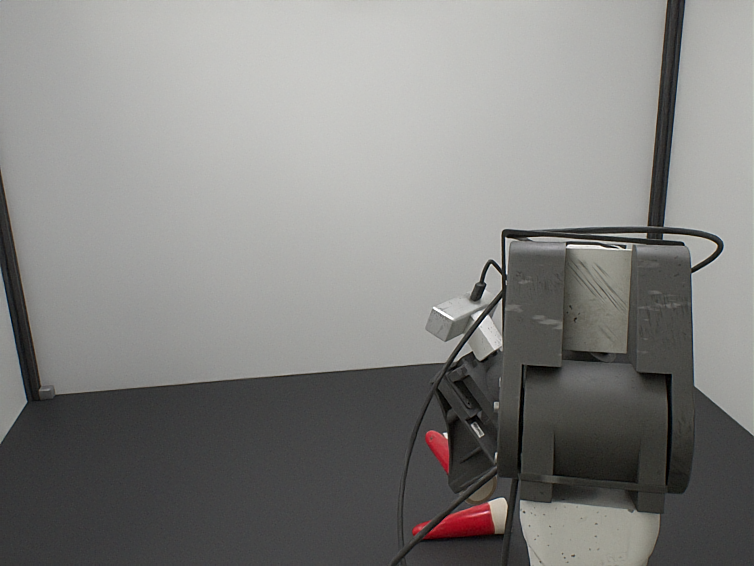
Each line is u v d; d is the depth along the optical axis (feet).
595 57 3.958
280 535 2.948
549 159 4.099
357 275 4.165
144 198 3.886
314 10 3.707
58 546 2.923
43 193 3.813
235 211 3.967
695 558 2.758
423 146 3.988
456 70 3.886
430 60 3.854
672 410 1.183
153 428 3.768
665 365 1.210
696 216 3.900
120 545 2.918
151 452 3.554
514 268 1.315
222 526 3.012
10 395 3.852
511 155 4.065
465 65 3.884
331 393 4.073
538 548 1.225
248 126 3.840
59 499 3.217
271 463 3.436
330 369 4.322
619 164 4.160
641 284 1.264
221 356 4.211
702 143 3.798
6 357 3.834
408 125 3.943
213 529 2.995
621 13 3.904
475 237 4.185
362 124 3.911
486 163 4.061
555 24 3.878
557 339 1.256
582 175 4.152
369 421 3.774
